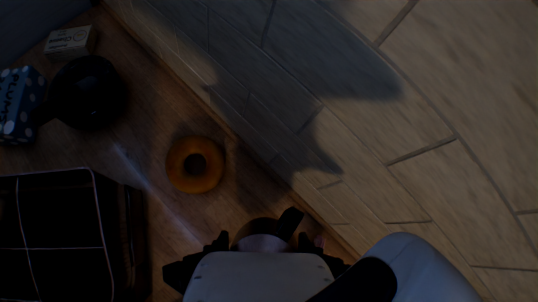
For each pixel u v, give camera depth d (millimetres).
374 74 132
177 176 360
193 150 384
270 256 167
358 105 161
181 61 360
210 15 213
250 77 245
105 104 341
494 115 87
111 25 467
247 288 117
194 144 380
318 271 141
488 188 112
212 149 380
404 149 153
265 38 185
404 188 181
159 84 439
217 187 397
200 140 382
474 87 88
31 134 344
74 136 377
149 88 433
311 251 193
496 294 154
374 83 137
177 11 252
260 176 416
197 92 410
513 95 74
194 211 378
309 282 125
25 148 349
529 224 96
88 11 471
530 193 88
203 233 369
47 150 358
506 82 74
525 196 92
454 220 153
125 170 377
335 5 118
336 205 309
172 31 303
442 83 101
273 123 281
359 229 306
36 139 359
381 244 56
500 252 128
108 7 457
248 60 224
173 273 160
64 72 340
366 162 198
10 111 302
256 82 243
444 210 156
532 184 85
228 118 385
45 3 379
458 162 122
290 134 269
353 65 140
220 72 288
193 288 120
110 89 346
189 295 113
